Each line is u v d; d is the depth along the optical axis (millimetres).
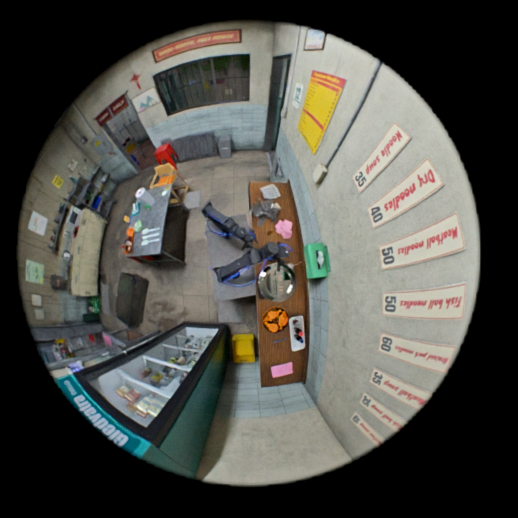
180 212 2036
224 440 229
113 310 1615
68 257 912
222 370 1013
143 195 1078
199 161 2320
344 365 410
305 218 982
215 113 1444
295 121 740
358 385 253
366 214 378
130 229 1175
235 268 685
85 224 1278
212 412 467
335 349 529
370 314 347
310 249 735
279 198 1223
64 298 696
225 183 2157
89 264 1428
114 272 1790
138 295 1534
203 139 1941
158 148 1769
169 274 1807
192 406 322
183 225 1981
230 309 1710
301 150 815
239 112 1479
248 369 1229
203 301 1730
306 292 988
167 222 1998
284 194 1235
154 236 1182
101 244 1925
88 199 1381
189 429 184
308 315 931
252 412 537
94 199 1580
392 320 230
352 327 441
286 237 1113
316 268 710
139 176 2324
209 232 1258
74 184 830
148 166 2393
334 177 535
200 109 1299
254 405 623
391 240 269
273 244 643
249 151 2375
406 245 204
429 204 96
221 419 443
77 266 1076
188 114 1339
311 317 900
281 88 957
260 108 1402
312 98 393
